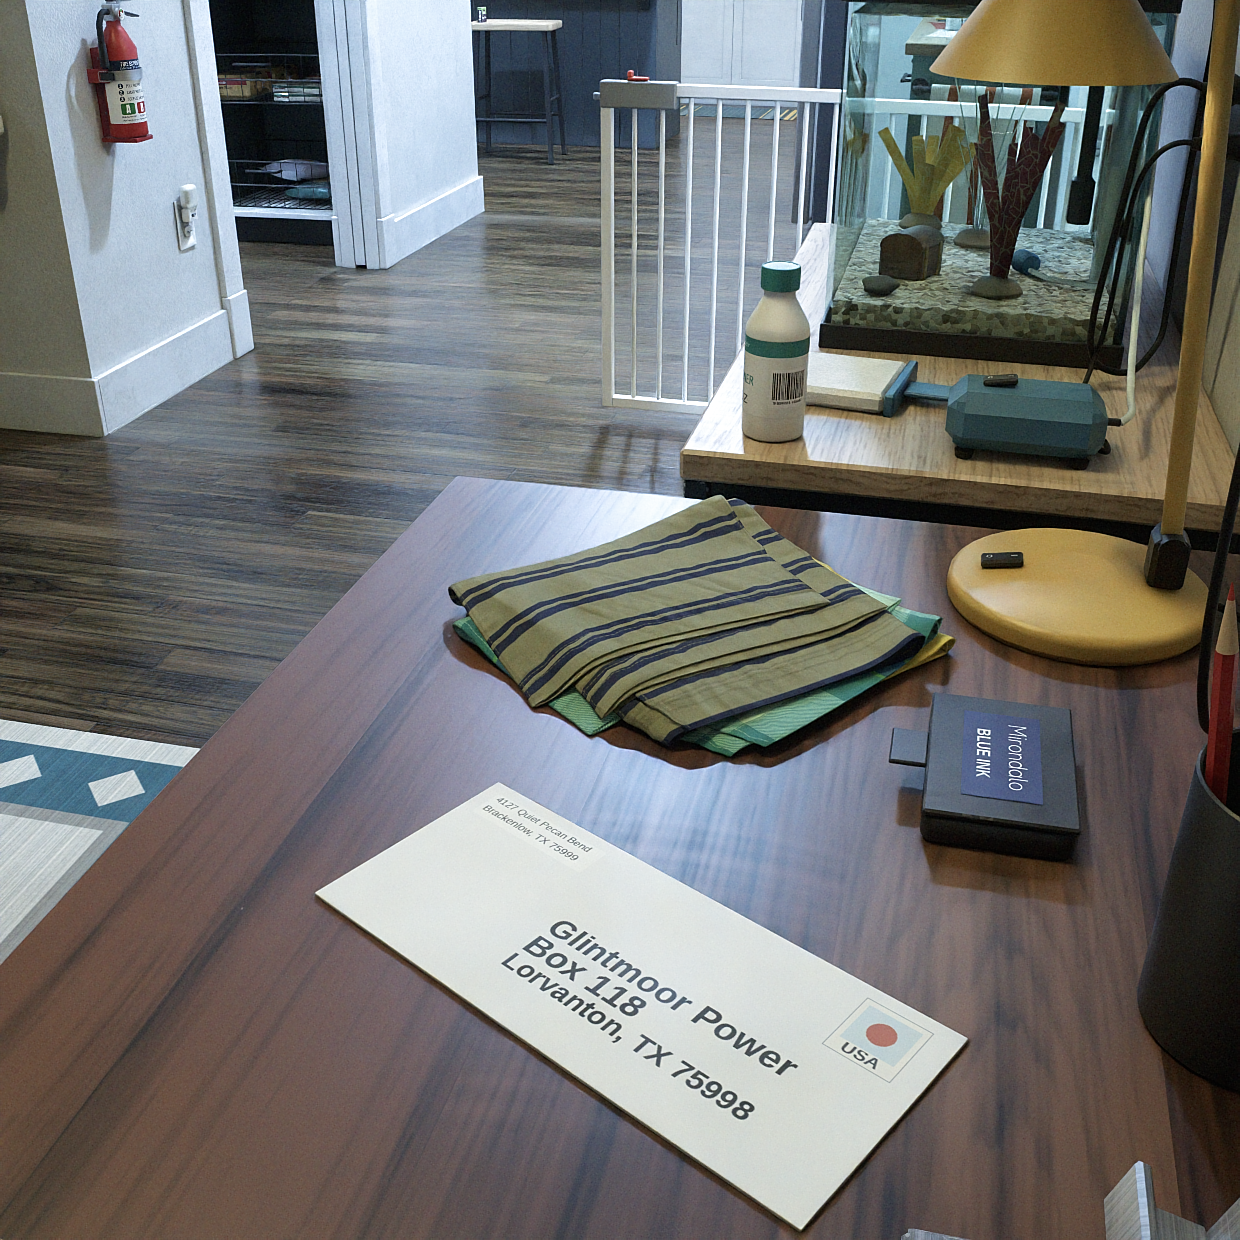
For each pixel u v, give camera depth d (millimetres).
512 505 894
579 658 674
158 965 505
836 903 538
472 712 666
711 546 777
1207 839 428
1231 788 471
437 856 562
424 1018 482
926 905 537
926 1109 445
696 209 5497
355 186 4465
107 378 3125
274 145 5330
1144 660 703
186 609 2368
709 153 6771
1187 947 445
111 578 2478
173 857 563
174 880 550
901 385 1033
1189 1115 441
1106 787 609
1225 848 420
